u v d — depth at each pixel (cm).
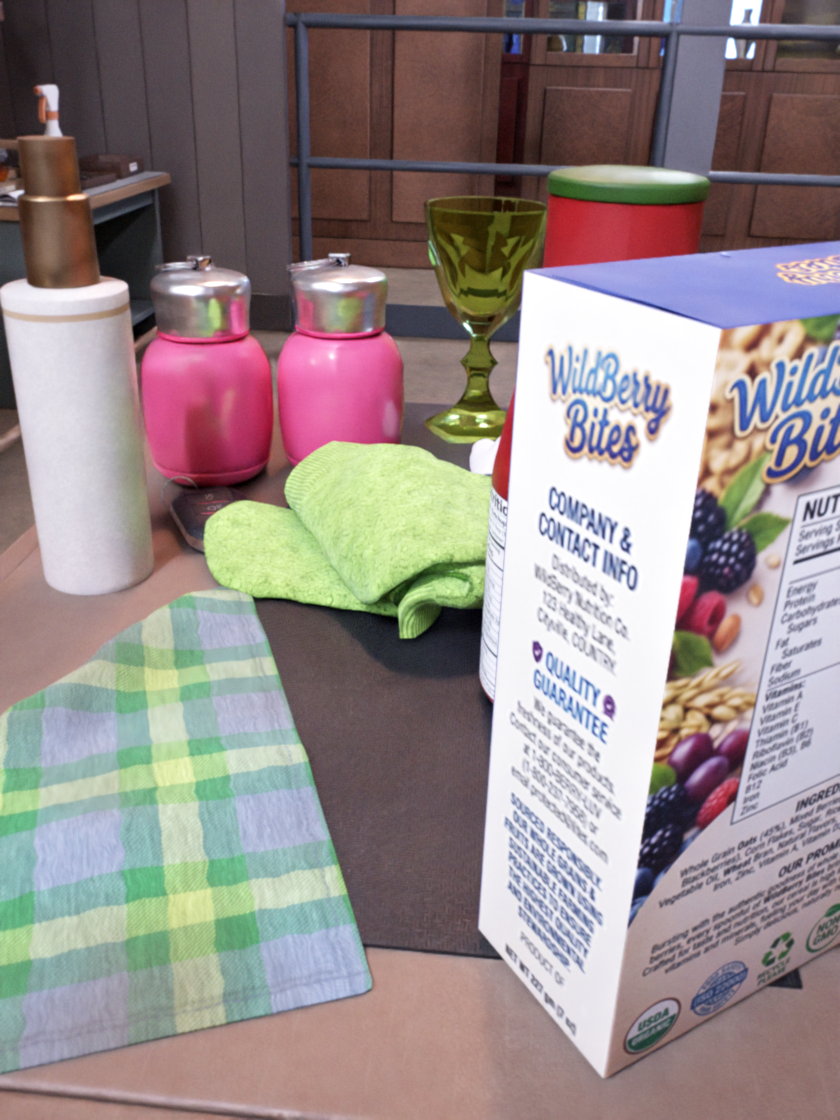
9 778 37.0
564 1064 27.4
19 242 250.4
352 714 41.4
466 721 41.2
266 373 61.2
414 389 295.6
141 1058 27.2
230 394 59.2
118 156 318.0
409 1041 27.9
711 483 19.6
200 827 34.6
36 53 322.9
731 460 19.6
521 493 24.5
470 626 48.1
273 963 29.9
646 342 19.8
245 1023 28.3
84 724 39.8
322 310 59.0
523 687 26.2
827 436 20.9
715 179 320.3
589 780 24.5
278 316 351.5
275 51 315.7
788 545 21.7
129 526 49.7
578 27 305.3
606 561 22.2
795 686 24.0
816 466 21.1
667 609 20.8
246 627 47.1
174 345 59.0
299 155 329.4
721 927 26.8
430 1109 26.1
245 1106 26.1
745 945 28.0
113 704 41.1
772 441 20.0
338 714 41.4
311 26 313.2
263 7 310.7
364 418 60.8
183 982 29.3
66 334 44.4
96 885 32.2
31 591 50.4
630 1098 26.5
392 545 45.9
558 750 25.4
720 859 25.4
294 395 60.8
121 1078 26.7
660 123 314.6
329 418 60.4
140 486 49.9
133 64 321.4
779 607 22.4
